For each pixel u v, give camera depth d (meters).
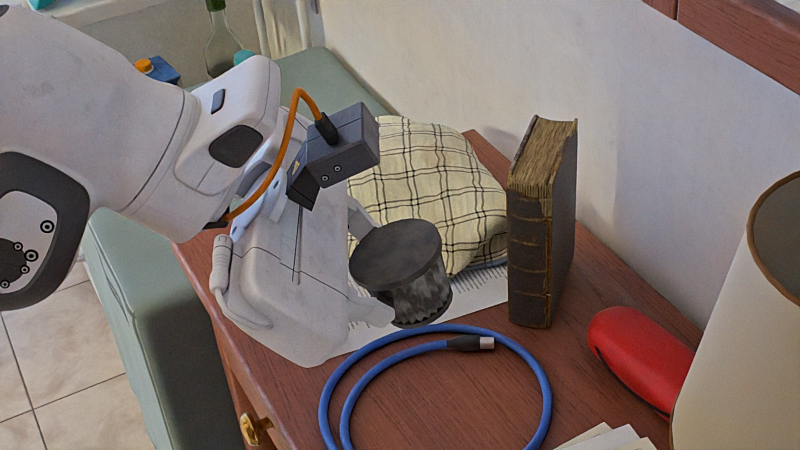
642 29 0.925
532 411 0.913
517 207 0.910
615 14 0.953
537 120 0.961
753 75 0.817
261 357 0.991
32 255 0.644
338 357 0.983
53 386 2.190
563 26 1.039
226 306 0.646
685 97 0.903
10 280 0.650
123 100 0.643
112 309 1.524
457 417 0.914
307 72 1.601
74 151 0.635
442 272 0.761
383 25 1.449
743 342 0.546
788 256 0.641
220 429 1.357
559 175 0.912
